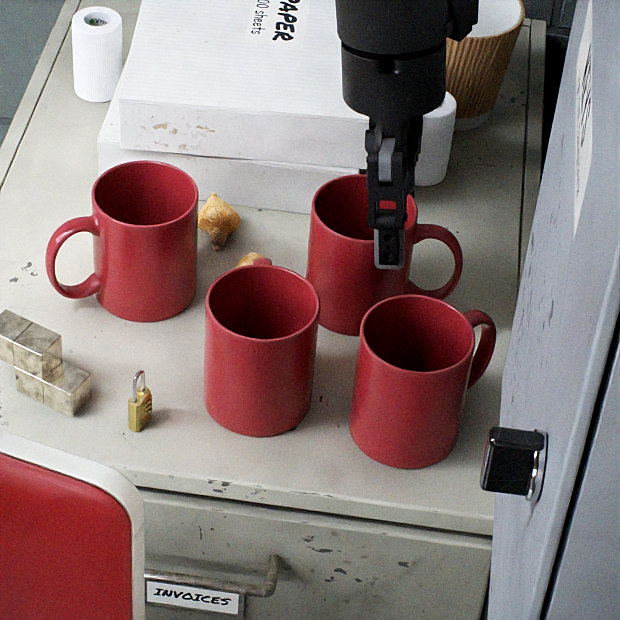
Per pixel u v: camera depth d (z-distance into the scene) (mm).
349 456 1218
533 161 1491
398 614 1262
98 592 463
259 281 1228
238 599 1271
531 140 1514
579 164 661
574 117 712
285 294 1231
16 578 469
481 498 1197
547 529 608
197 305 1326
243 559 1242
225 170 1396
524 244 1406
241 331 1258
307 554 1228
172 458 1206
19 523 453
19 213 1396
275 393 1198
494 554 828
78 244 1371
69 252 1363
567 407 593
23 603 475
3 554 464
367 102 1191
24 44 1789
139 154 1397
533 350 763
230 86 1375
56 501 443
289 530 1213
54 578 463
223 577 1259
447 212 1431
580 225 631
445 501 1192
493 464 648
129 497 443
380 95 1183
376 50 1163
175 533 1232
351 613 1268
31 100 1512
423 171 1443
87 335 1294
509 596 717
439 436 1197
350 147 1371
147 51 1405
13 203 1405
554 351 666
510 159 1491
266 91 1373
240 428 1222
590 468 582
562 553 617
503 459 646
